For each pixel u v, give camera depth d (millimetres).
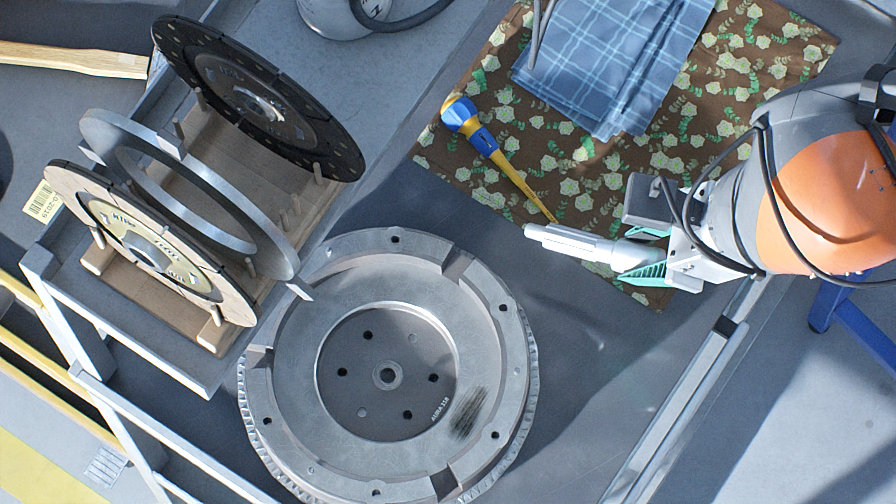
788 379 3293
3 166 2493
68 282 2060
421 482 2274
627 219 2073
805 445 3263
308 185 2052
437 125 2456
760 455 3260
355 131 2098
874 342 3168
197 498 2748
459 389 2330
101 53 2508
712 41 2479
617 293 2397
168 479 2755
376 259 2362
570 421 2357
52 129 2504
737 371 3298
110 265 2052
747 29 2483
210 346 2010
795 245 1907
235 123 2075
